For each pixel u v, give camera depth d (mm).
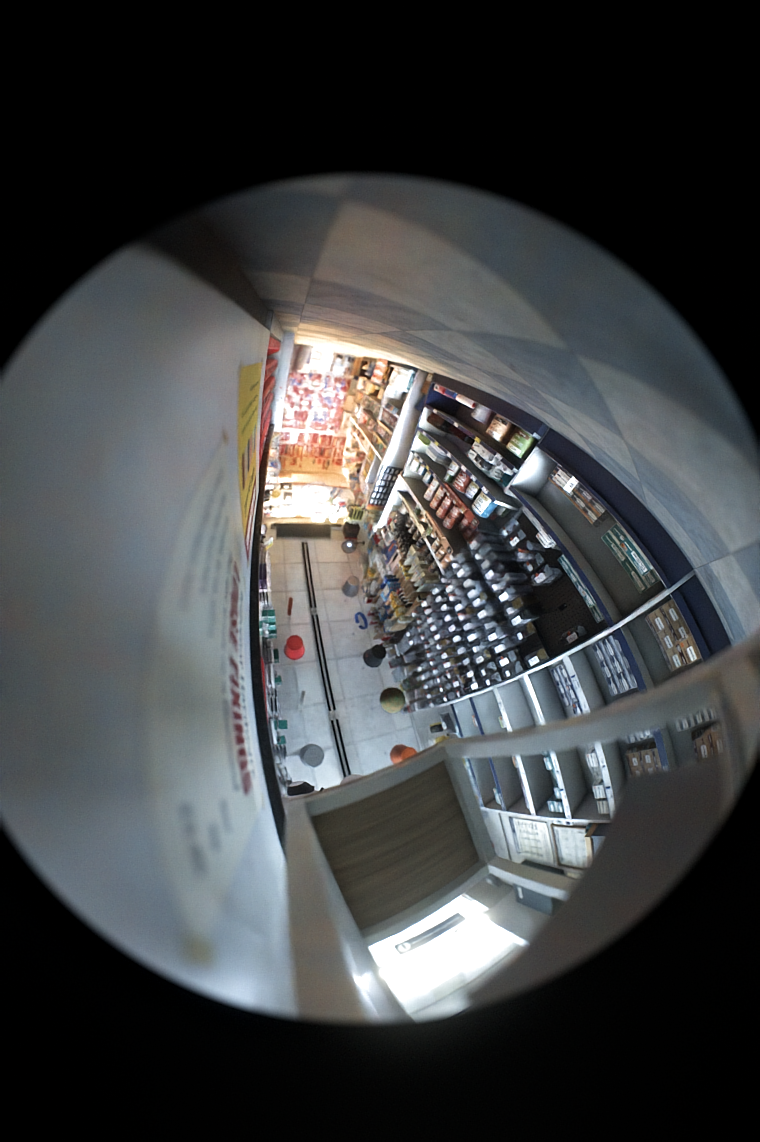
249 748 370
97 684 60
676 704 84
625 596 779
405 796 382
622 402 129
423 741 2706
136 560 102
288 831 195
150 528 116
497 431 1122
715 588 194
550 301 63
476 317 171
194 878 61
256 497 939
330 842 296
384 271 118
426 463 1987
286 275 148
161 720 108
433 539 2172
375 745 2687
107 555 74
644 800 61
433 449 1770
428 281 119
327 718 2738
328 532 4476
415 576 2375
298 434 4785
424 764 404
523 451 1015
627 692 725
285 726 1839
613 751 668
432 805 378
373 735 2758
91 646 60
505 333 177
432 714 2545
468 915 1260
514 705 1350
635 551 559
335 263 112
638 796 69
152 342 54
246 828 197
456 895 227
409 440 2396
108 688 67
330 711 2710
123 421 63
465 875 268
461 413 1732
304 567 3918
